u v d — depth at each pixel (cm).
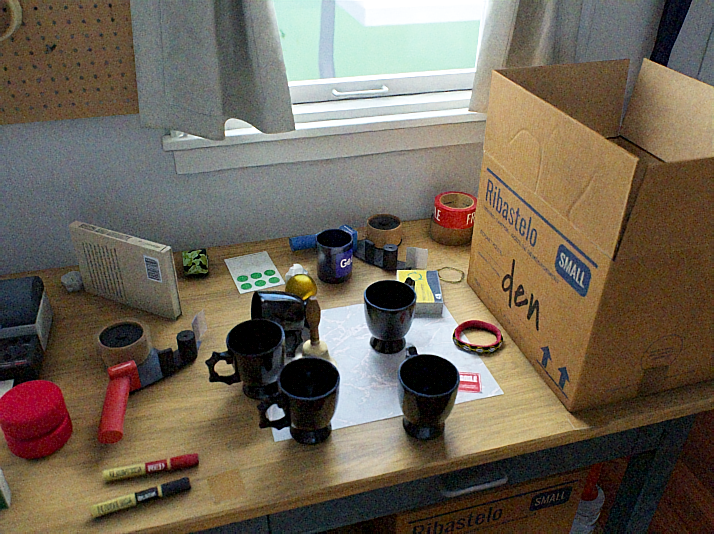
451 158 160.4
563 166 100.1
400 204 163.5
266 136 140.1
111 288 132.9
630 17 154.7
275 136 140.7
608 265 93.4
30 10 115.6
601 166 91.2
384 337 118.2
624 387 110.2
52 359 119.3
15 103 123.1
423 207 165.9
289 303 120.1
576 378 105.9
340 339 125.0
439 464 100.8
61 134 131.3
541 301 112.7
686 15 159.7
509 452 104.3
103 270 130.9
